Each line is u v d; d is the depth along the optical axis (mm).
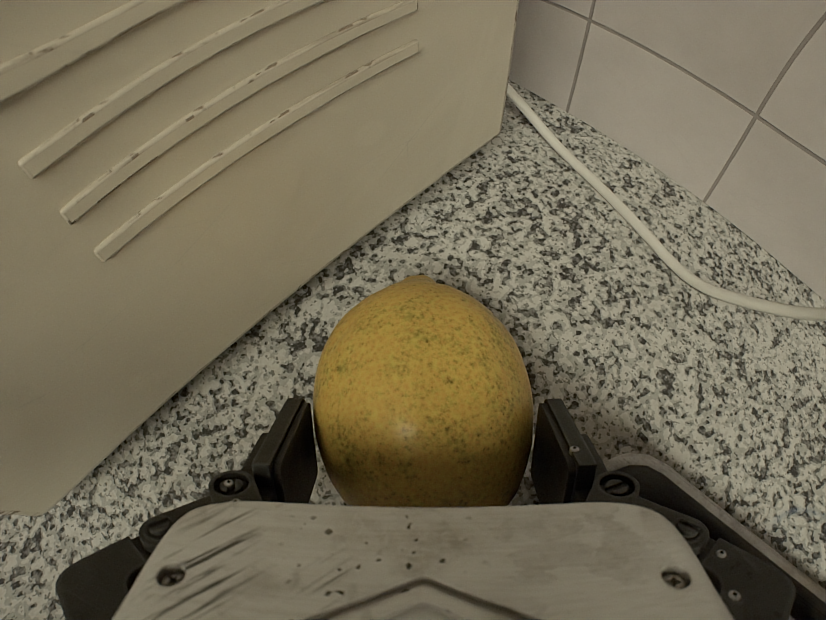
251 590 60
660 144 254
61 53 74
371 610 58
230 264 163
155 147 108
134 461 184
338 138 164
